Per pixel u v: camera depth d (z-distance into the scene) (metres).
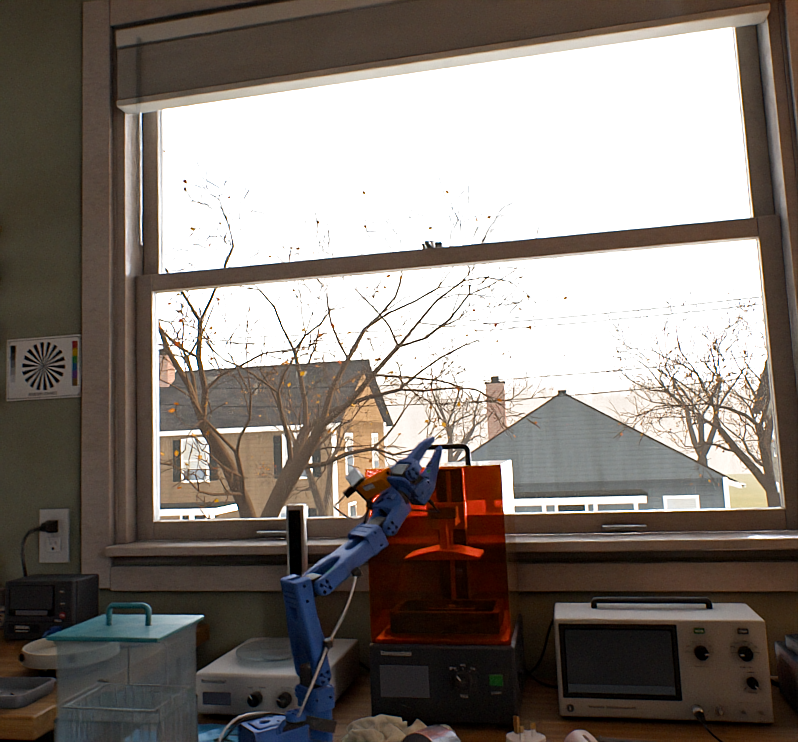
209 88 1.686
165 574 1.624
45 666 1.218
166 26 1.725
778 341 1.461
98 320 1.719
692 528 1.461
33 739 1.063
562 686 1.216
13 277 1.797
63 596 1.498
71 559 1.693
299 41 1.652
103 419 1.692
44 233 1.791
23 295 1.787
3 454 1.756
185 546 1.586
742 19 1.474
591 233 1.557
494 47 1.554
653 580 1.414
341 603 1.552
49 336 1.761
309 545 1.528
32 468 1.736
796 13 1.459
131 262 1.763
